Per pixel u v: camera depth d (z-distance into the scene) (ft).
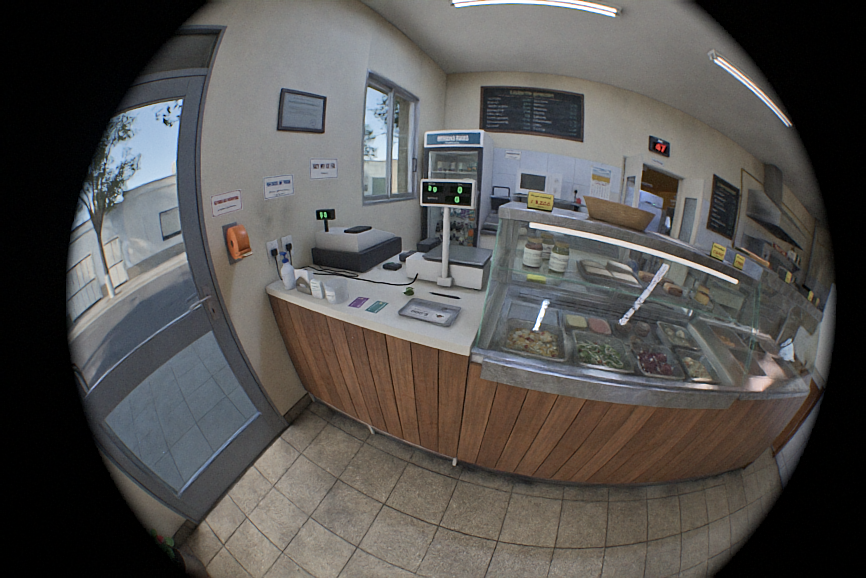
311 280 2.891
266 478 2.649
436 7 2.718
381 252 4.218
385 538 2.264
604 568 1.347
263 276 3.207
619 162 6.630
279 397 3.730
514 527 2.501
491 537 2.368
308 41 1.961
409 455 3.816
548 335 2.779
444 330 2.474
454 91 7.443
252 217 2.741
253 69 1.484
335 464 3.386
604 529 2.074
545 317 3.517
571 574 1.458
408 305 2.888
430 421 3.083
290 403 4.021
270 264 3.306
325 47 2.365
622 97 5.250
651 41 1.743
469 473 3.523
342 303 2.884
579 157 7.186
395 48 4.033
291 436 3.690
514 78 6.464
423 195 2.874
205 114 1.241
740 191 4.114
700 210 4.830
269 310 3.430
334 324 2.876
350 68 3.229
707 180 5.004
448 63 6.130
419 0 2.379
